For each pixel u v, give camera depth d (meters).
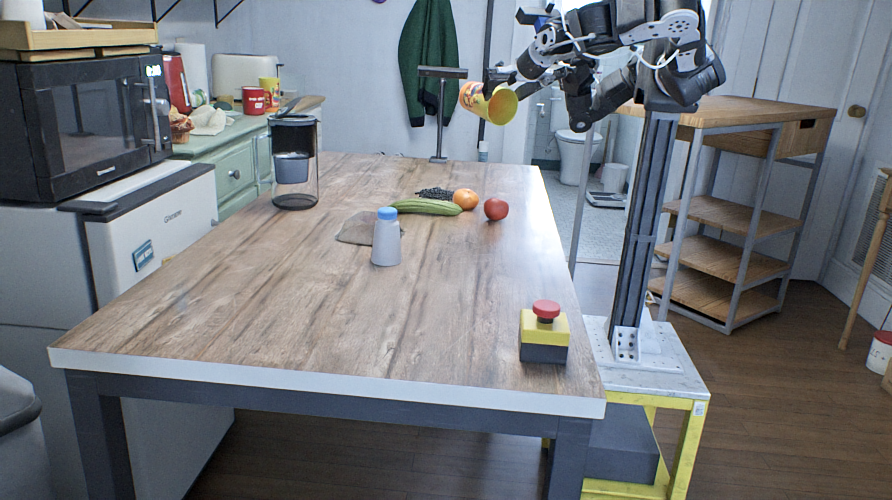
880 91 2.974
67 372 0.870
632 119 4.948
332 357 0.862
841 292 3.150
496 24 3.029
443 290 1.099
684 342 2.618
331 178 1.820
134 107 1.395
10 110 1.103
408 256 1.249
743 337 2.693
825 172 3.152
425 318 0.991
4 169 1.145
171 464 1.488
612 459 1.541
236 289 1.056
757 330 2.766
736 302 2.645
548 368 0.866
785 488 1.793
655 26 0.983
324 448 1.847
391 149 3.293
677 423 2.066
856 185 3.125
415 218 1.494
